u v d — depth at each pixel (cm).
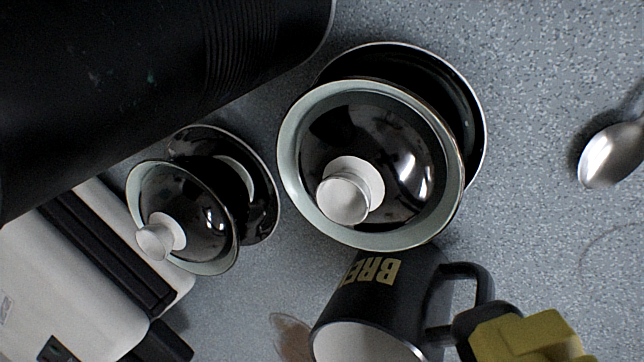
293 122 21.2
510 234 26.4
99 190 39.4
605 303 26.0
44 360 43.7
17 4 8.7
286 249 36.2
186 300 47.7
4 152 9.0
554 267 26.3
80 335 36.4
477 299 22.2
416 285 24.9
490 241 27.3
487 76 22.4
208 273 30.5
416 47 21.0
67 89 9.8
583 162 22.0
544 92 21.6
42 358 43.7
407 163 18.2
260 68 18.9
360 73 24.1
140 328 35.3
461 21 21.7
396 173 18.4
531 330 6.8
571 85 21.0
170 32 12.5
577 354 6.5
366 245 22.8
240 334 46.4
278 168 22.5
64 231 36.1
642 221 22.7
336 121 18.9
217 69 15.4
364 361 28.2
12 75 8.6
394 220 19.9
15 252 33.6
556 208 24.4
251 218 34.5
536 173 23.9
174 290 39.4
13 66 8.6
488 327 7.3
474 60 22.3
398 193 18.8
